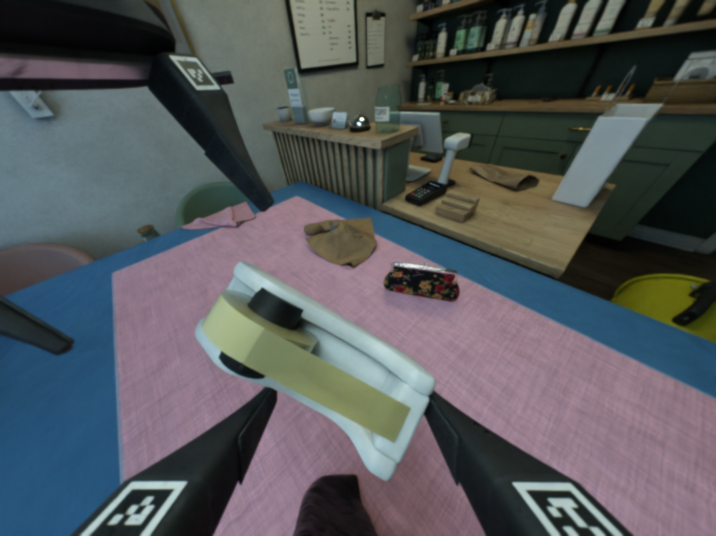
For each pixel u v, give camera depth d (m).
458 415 0.103
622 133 0.608
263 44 1.382
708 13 1.046
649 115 0.677
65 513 0.309
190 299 0.593
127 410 0.399
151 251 0.801
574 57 1.494
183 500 0.066
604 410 0.330
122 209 1.302
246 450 0.097
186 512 0.064
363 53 1.831
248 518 0.285
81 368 0.474
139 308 0.589
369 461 0.111
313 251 0.698
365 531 0.228
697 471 0.277
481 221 0.738
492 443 0.085
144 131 1.217
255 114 1.523
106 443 0.366
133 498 0.066
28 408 0.423
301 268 0.642
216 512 0.076
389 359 0.134
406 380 0.119
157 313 0.568
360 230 0.710
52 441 0.376
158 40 0.115
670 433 0.304
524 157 1.699
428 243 0.670
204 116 0.125
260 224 0.865
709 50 1.175
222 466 0.081
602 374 0.364
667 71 1.285
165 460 0.079
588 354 0.389
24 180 1.039
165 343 0.498
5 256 1.050
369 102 2.085
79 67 0.096
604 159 0.654
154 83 0.122
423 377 0.116
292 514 0.284
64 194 1.135
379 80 2.048
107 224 1.290
